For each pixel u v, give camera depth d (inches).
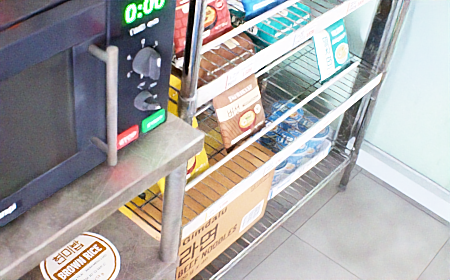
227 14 47.12
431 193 84.44
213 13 45.80
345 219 83.17
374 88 74.60
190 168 55.79
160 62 35.87
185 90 41.38
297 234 80.49
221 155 65.21
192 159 55.79
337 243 80.08
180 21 43.84
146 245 49.80
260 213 71.46
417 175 86.34
